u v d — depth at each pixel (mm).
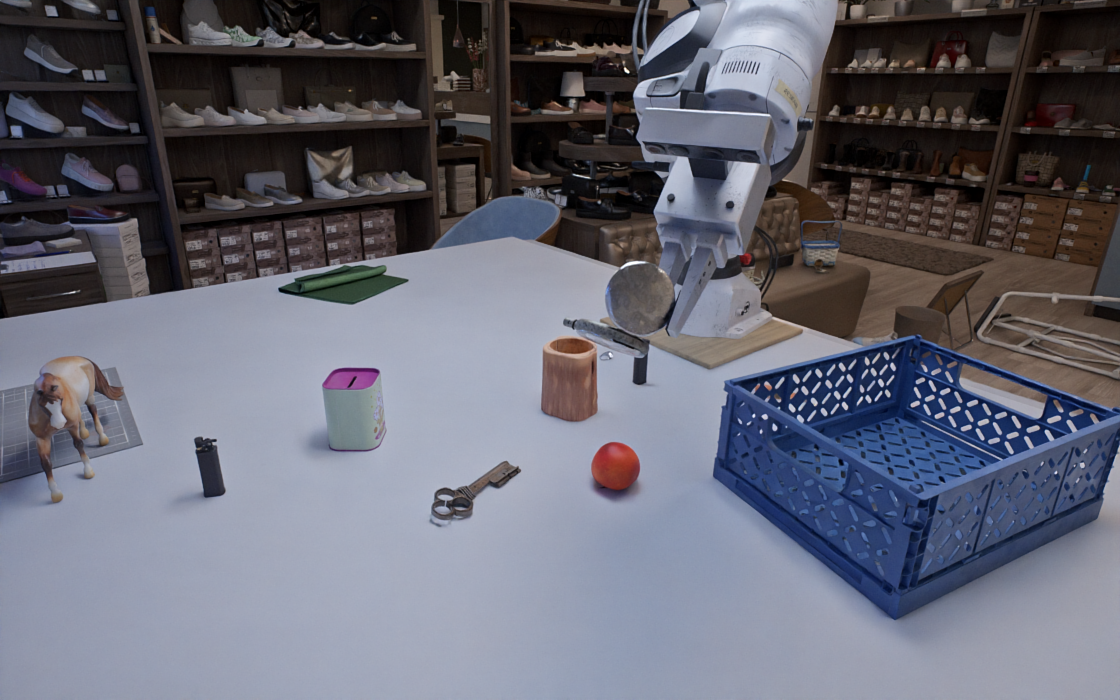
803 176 7329
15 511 717
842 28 6411
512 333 1236
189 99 3870
